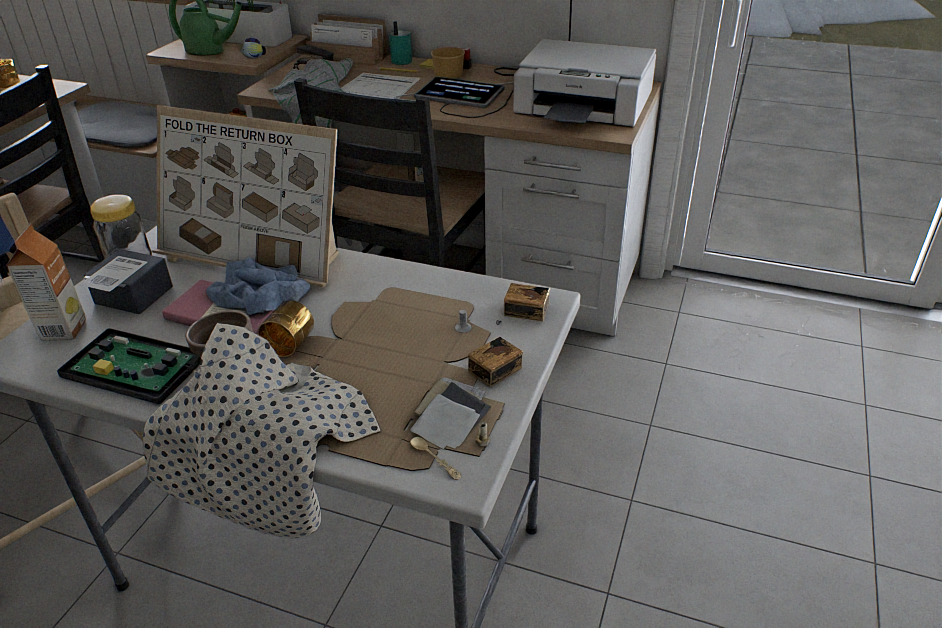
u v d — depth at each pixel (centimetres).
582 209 237.2
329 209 160.1
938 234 259.3
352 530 204.7
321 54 271.9
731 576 191.1
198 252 173.2
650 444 227.4
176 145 168.9
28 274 143.1
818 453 223.2
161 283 162.9
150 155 292.3
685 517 205.8
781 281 288.9
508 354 139.4
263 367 135.0
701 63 253.5
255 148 162.6
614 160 223.5
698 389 246.2
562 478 217.7
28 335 153.9
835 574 190.9
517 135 226.6
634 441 228.6
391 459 124.7
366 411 133.1
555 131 224.2
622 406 240.7
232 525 206.8
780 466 219.5
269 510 131.4
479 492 119.2
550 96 234.0
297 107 245.9
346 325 153.9
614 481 216.4
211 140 165.7
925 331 267.7
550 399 243.9
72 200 264.5
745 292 288.7
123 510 185.9
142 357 145.4
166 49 280.7
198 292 160.6
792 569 192.3
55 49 334.7
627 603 185.7
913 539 198.8
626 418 236.4
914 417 234.2
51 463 226.3
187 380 141.9
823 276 282.0
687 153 272.4
